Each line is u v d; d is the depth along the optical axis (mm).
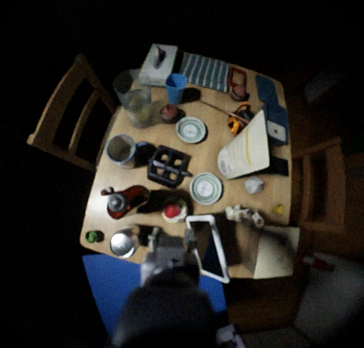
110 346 686
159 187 429
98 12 771
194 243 175
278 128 468
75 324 711
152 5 1031
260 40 1793
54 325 673
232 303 917
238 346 229
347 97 1365
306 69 1131
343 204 365
